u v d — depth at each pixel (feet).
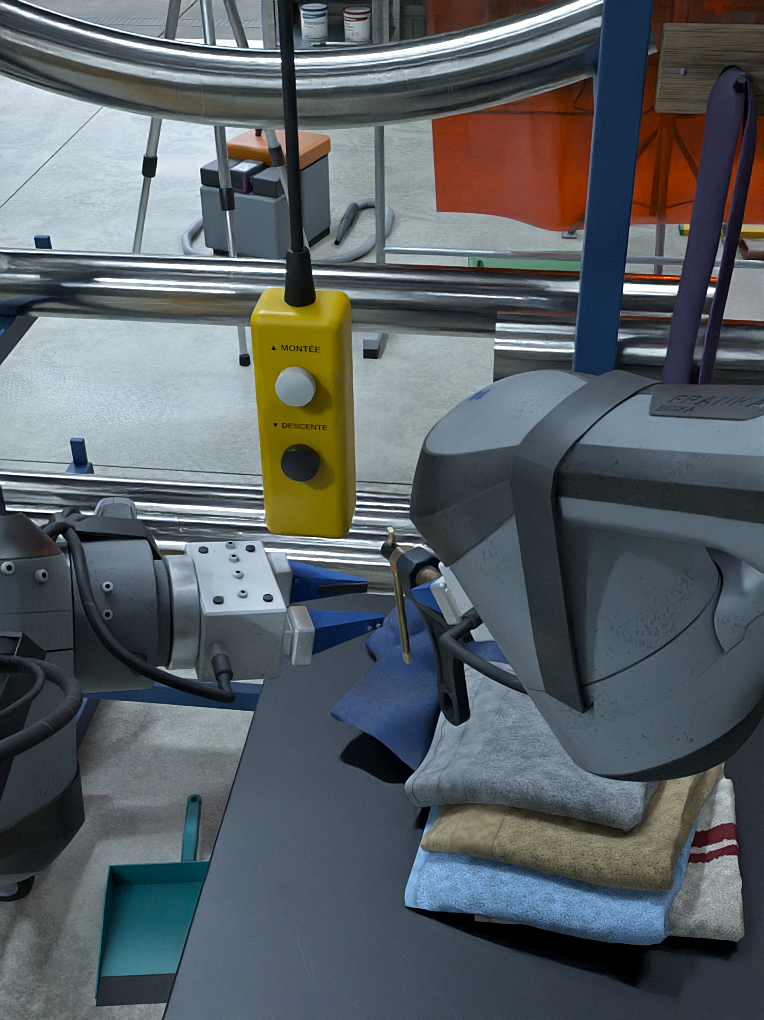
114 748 7.371
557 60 4.990
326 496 2.416
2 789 1.883
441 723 3.696
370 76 5.136
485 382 10.971
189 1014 3.014
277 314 2.224
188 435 10.288
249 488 6.555
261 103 5.237
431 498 1.621
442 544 1.646
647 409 1.445
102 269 5.943
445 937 3.185
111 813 6.961
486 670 2.061
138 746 7.383
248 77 5.207
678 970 3.099
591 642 1.605
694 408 1.387
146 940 6.260
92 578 2.285
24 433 10.343
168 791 7.090
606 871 3.132
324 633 2.435
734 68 4.251
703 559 1.671
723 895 3.177
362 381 11.011
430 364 11.257
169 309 5.947
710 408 1.369
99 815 6.950
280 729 3.803
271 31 17.955
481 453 1.572
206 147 16.199
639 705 1.625
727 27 4.260
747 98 4.322
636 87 4.465
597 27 4.905
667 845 3.136
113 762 7.279
